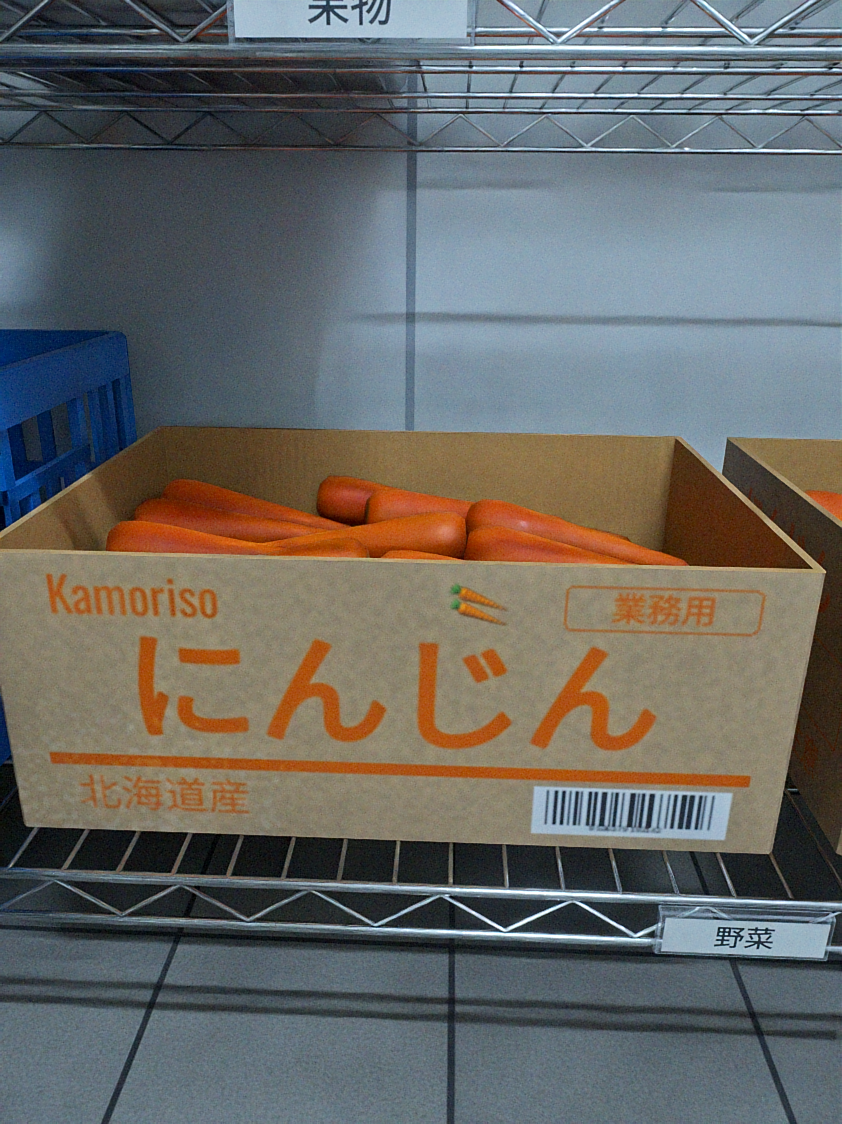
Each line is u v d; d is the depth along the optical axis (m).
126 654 0.459
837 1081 0.531
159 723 0.473
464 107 0.709
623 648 0.445
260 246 0.776
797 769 0.544
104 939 0.630
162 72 0.520
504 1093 0.521
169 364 0.817
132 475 0.649
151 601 0.447
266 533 0.632
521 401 0.815
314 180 0.755
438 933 0.469
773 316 0.778
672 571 0.429
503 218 0.759
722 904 0.453
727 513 0.566
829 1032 0.563
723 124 0.726
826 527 0.511
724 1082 0.529
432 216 0.761
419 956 0.618
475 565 0.432
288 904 0.664
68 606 0.450
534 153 0.721
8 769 0.824
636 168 0.740
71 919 0.476
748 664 0.445
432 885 0.460
